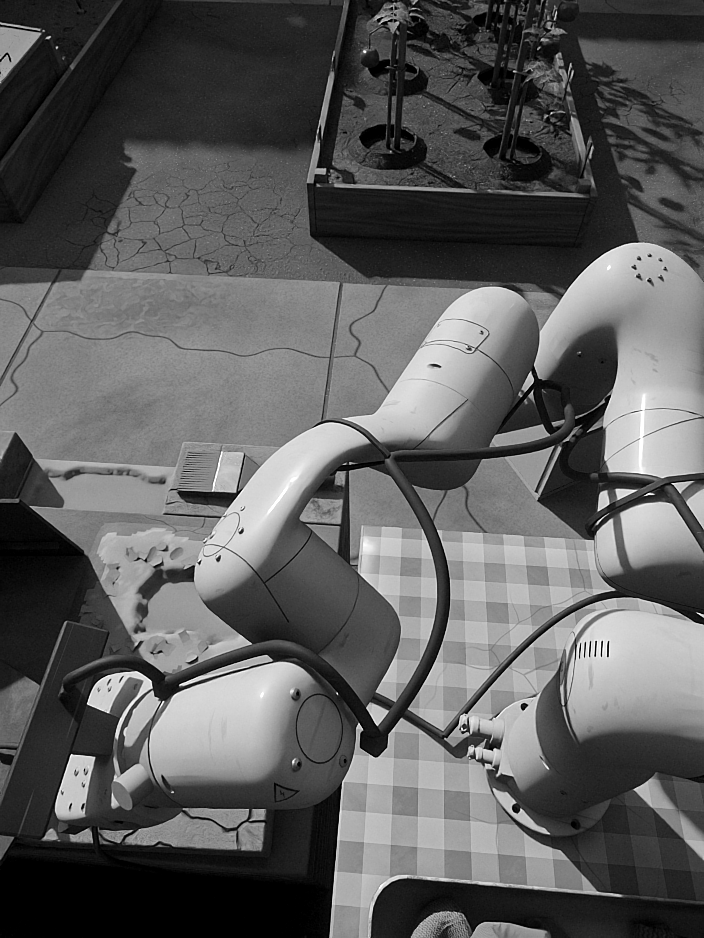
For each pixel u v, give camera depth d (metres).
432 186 2.239
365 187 2.184
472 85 2.634
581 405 0.580
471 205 2.202
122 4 3.121
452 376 0.441
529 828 0.588
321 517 0.847
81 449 1.786
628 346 0.484
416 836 0.593
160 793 0.364
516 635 0.704
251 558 0.341
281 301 2.142
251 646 0.347
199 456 0.890
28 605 0.776
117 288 2.183
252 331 2.059
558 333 0.534
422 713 0.656
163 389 1.915
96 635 0.423
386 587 0.737
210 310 2.117
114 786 0.360
